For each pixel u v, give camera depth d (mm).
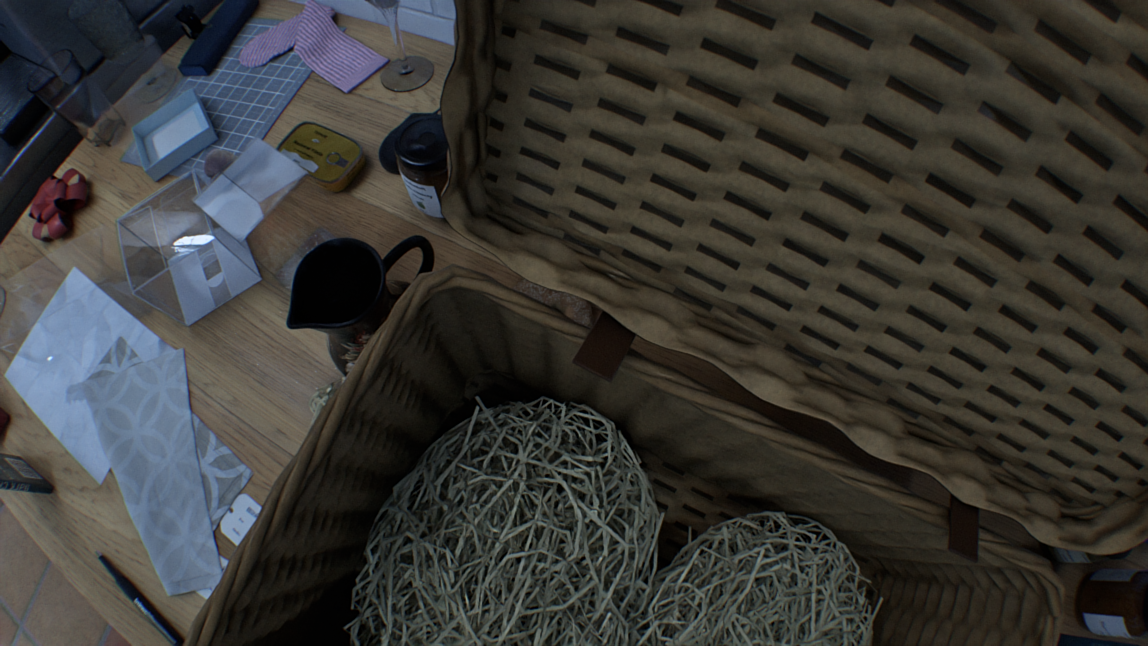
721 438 290
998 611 257
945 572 309
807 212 204
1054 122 129
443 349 357
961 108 145
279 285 498
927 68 142
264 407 449
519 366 405
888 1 136
